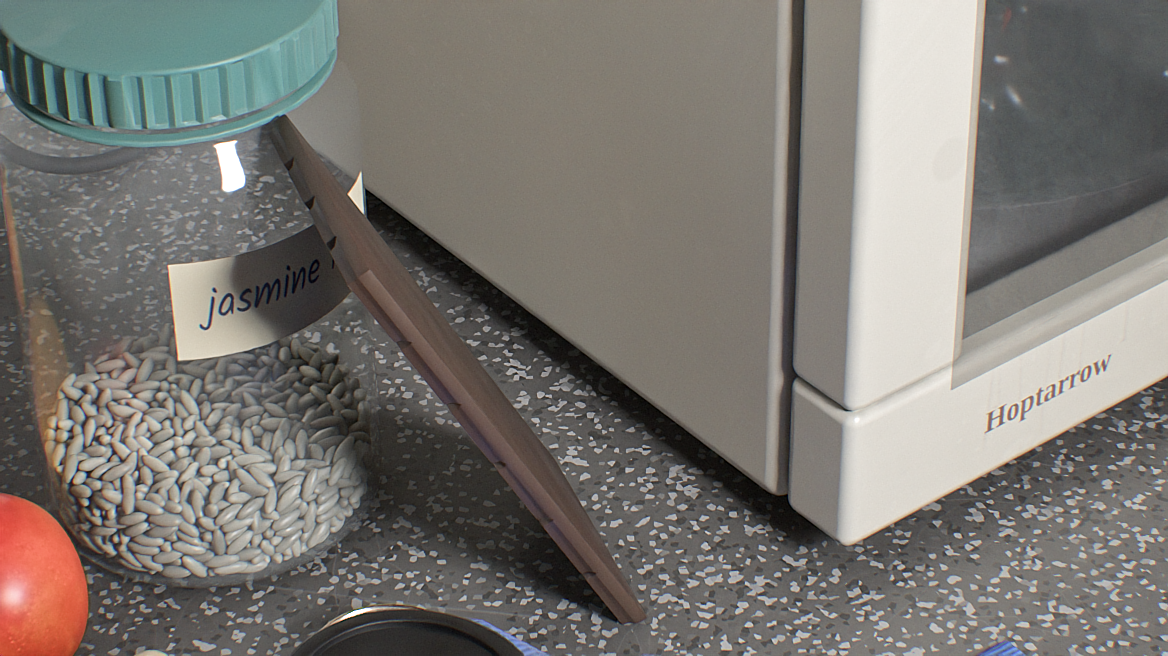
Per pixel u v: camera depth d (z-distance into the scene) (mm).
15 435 877
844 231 750
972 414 812
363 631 639
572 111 838
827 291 766
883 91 725
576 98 834
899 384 784
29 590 756
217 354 767
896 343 775
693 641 797
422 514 844
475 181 899
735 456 832
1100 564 821
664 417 881
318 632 636
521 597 813
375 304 701
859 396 776
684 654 792
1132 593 810
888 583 816
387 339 917
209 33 739
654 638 798
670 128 800
